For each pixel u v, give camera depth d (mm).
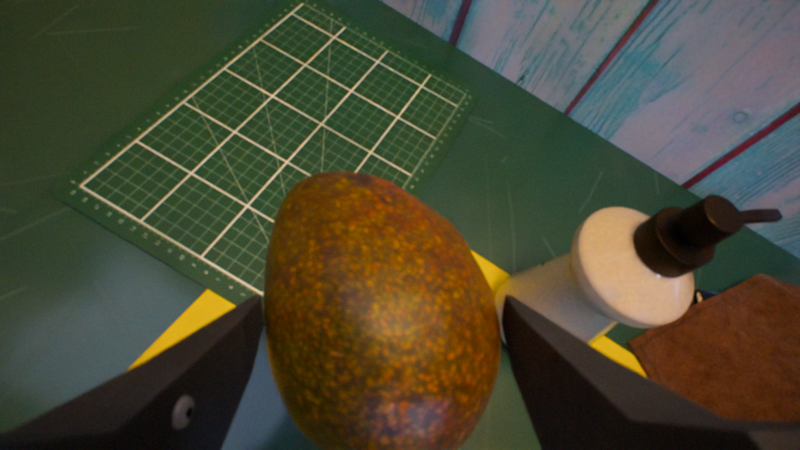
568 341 98
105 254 283
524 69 434
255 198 322
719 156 394
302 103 373
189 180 317
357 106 385
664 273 199
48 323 258
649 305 206
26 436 58
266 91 370
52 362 249
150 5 390
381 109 390
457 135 400
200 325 276
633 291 206
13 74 328
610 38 370
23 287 264
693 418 72
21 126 310
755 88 340
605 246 214
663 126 401
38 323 257
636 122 413
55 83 332
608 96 408
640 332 346
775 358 323
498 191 381
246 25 405
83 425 67
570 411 89
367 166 358
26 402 238
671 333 342
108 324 265
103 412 70
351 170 352
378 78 407
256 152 340
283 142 350
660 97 384
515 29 409
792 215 398
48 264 273
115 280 277
